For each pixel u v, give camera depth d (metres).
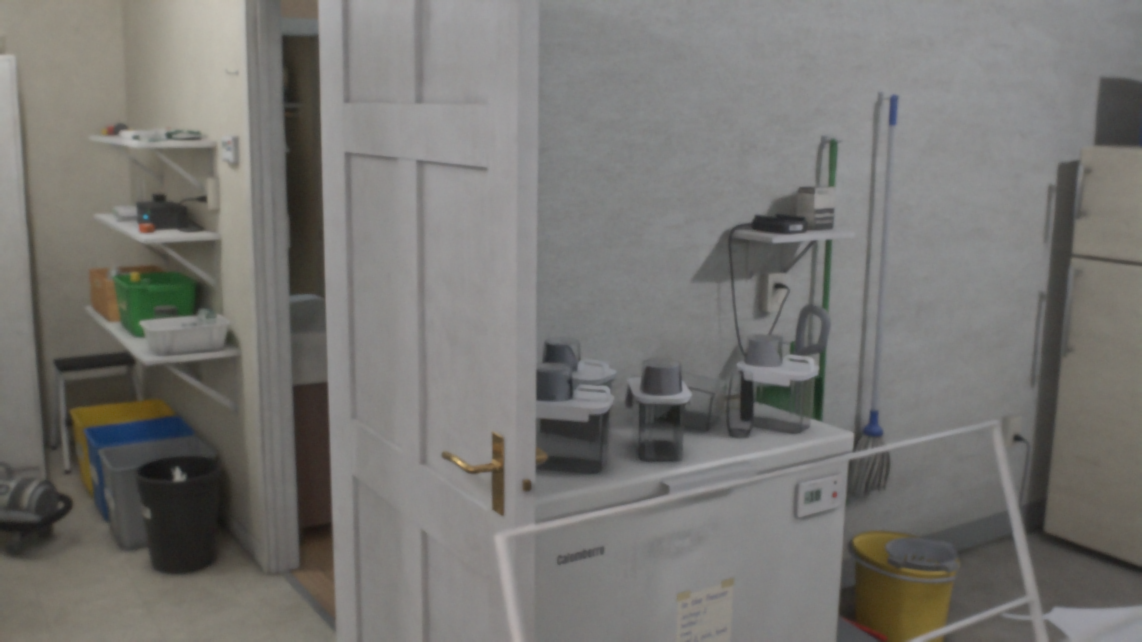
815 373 2.816
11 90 4.524
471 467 1.960
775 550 2.734
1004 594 3.843
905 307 3.821
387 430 2.473
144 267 4.844
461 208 2.061
